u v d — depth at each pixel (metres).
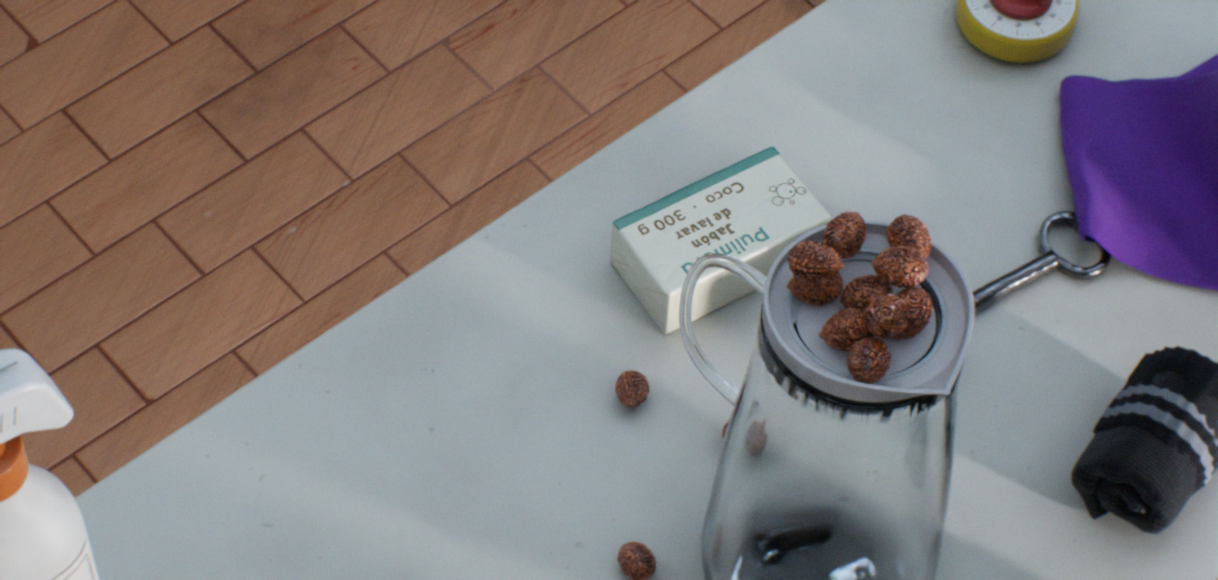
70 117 2.412
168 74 2.444
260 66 2.451
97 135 2.398
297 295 2.295
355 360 1.340
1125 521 1.291
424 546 1.275
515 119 2.418
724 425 1.307
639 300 1.364
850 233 1.071
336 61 2.457
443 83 2.443
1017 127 1.441
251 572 1.265
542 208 1.401
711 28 2.490
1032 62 1.470
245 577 1.263
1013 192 1.414
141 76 2.442
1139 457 1.249
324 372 1.335
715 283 1.339
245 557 1.269
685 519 1.287
